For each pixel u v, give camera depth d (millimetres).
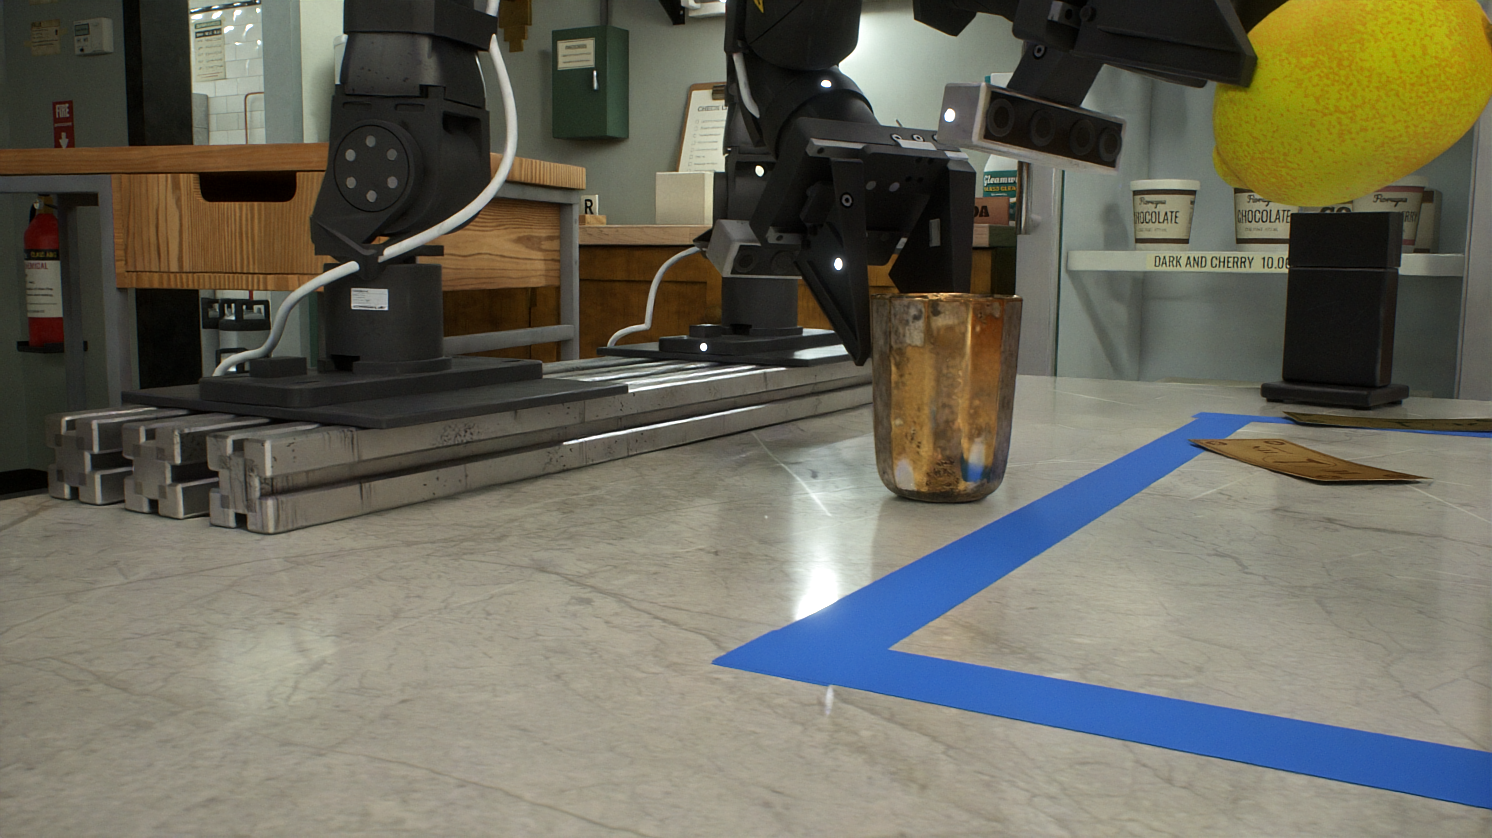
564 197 2020
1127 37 473
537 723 330
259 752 308
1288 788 293
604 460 744
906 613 435
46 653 381
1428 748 317
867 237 698
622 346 1029
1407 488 687
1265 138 433
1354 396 1050
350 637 401
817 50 691
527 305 2482
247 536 542
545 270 2025
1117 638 409
